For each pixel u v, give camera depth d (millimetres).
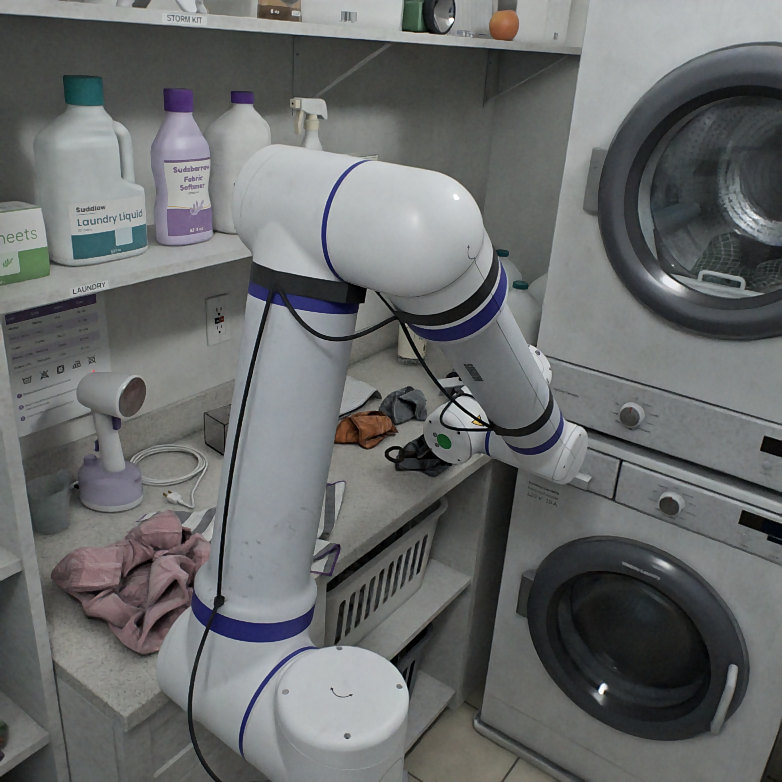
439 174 771
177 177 1339
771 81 1272
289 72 1715
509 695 2096
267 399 871
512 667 2059
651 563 1676
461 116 2337
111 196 1234
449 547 2064
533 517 1872
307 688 900
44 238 1156
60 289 1133
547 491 1825
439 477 1668
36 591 1063
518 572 1950
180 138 1325
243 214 860
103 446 1442
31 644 1101
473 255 771
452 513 2022
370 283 800
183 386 1730
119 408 1367
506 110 2467
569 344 1677
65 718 1164
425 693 2194
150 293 1580
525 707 2074
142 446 1661
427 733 2165
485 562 2089
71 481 1536
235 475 908
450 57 2201
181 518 1456
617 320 1597
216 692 950
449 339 860
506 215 2577
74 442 1524
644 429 1628
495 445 1265
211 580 954
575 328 1658
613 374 1638
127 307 1544
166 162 1320
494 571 2168
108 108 1385
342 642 1716
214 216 1493
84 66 1326
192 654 969
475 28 2135
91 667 1115
